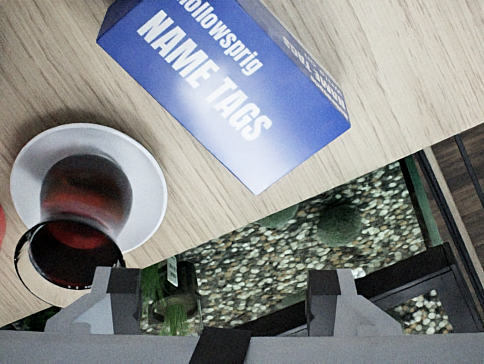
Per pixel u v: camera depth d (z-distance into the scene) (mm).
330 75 491
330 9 471
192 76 438
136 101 502
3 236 539
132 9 417
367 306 252
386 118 510
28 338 221
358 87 498
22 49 481
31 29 474
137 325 263
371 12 472
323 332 265
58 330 237
